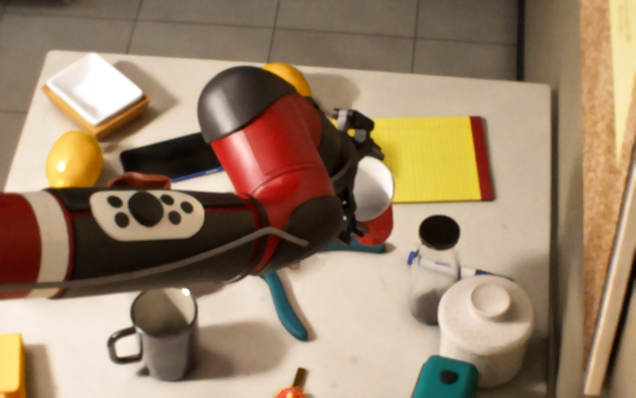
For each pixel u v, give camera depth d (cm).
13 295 124.3
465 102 218.0
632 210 116.7
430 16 339.2
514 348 180.5
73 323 193.3
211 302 195.4
